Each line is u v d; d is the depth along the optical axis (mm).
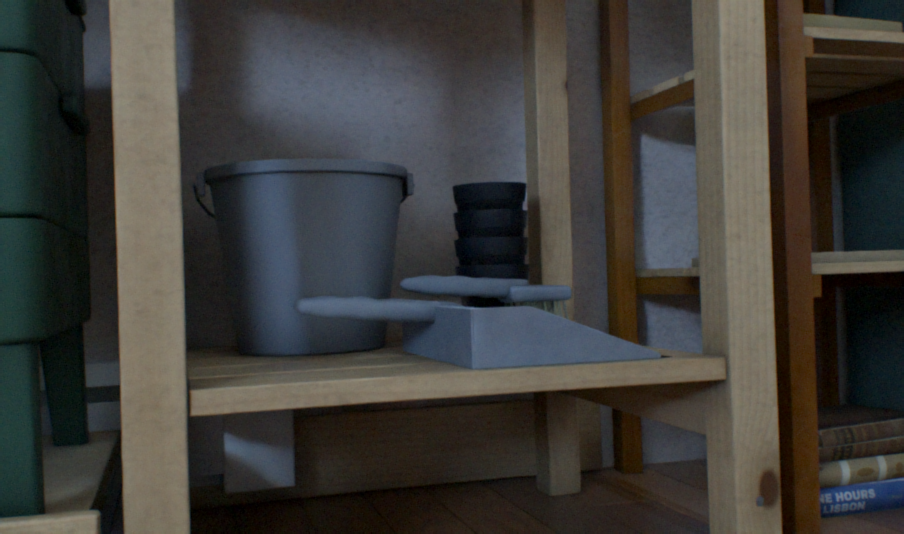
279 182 881
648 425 1324
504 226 1045
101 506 1105
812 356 917
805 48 924
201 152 1162
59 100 755
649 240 1330
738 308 762
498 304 1047
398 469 1204
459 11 1258
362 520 1061
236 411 656
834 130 1418
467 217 1052
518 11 1282
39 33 650
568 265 1156
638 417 1265
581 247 1301
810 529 913
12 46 624
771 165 930
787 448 918
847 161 1381
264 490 1157
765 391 767
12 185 621
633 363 741
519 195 1058
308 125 1199
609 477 1243
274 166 876
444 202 1247
